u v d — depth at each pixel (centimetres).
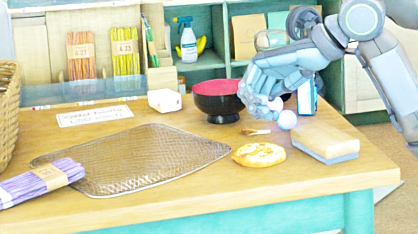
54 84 174.4
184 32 334.5
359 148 117.2
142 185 109.7
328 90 369.9
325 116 139.3
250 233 112.6
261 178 110.7
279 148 119.8
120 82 175.1
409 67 114.7
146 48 183.8
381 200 272.6
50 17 172.0
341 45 114.8
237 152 118.7
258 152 117.6
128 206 102.6
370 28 111.9
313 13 139.6
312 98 139.0
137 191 107.5
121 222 102.4
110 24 175.9
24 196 104.2
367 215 115.8
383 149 324.9
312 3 377.7
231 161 118.1
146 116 143.4
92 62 173.6
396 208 265.4
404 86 114.4
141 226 107.9
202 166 115.6
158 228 108.6
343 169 113.0
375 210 264.4
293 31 136.5
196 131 133.4
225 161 118.2
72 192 107.9
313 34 115.8
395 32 350.4
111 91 177.2
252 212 112.2
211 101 133.4
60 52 173.7
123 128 136.6
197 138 129.6
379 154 118.7
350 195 115.0
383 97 116.3
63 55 174.0
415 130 115.1
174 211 104.2
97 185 110.2
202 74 367.6
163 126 136.5
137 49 176.0
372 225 117.1
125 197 105.5
